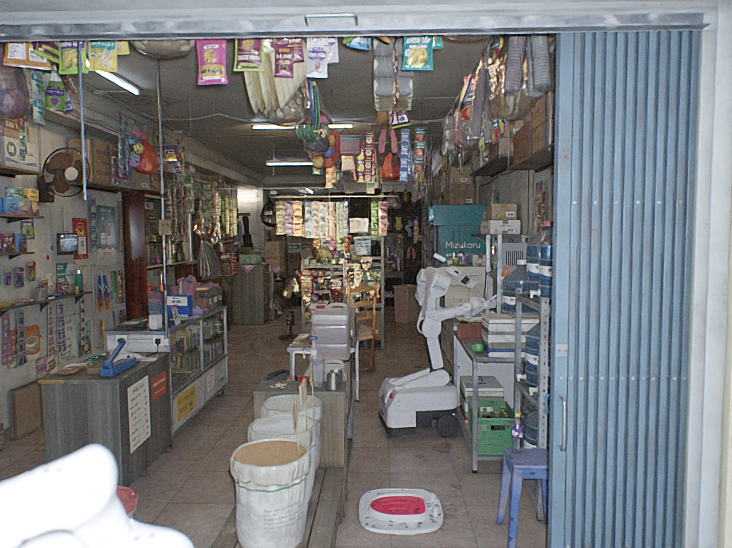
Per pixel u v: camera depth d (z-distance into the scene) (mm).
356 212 12424
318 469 3123
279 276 11011
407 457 4028
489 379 4595
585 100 1682
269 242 10844
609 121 1684
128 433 3451
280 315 11169
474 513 3216
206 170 8808
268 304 10394
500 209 4819
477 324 4387
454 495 3438
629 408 1742
